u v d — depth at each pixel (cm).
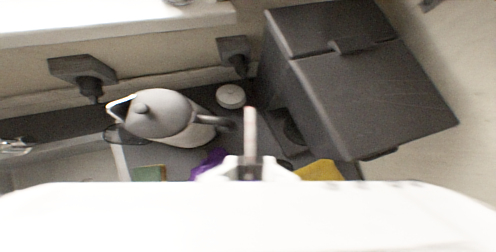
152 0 25.6
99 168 57.5
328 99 20.7
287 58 23.0
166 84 46.6
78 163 57.0
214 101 52.1
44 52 28.7
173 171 46.3
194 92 51.9
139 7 25.1
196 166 47.3
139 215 5.8
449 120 22.4
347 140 19.9
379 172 47.3
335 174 51.1
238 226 5.5
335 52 22.5
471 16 21.6
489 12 20.2
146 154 46.4
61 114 45.8
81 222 5.5
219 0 27.0
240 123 51.6
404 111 21.8
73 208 6.0
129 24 24.8
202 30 32.3
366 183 7.9
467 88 24.4
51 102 41.6
